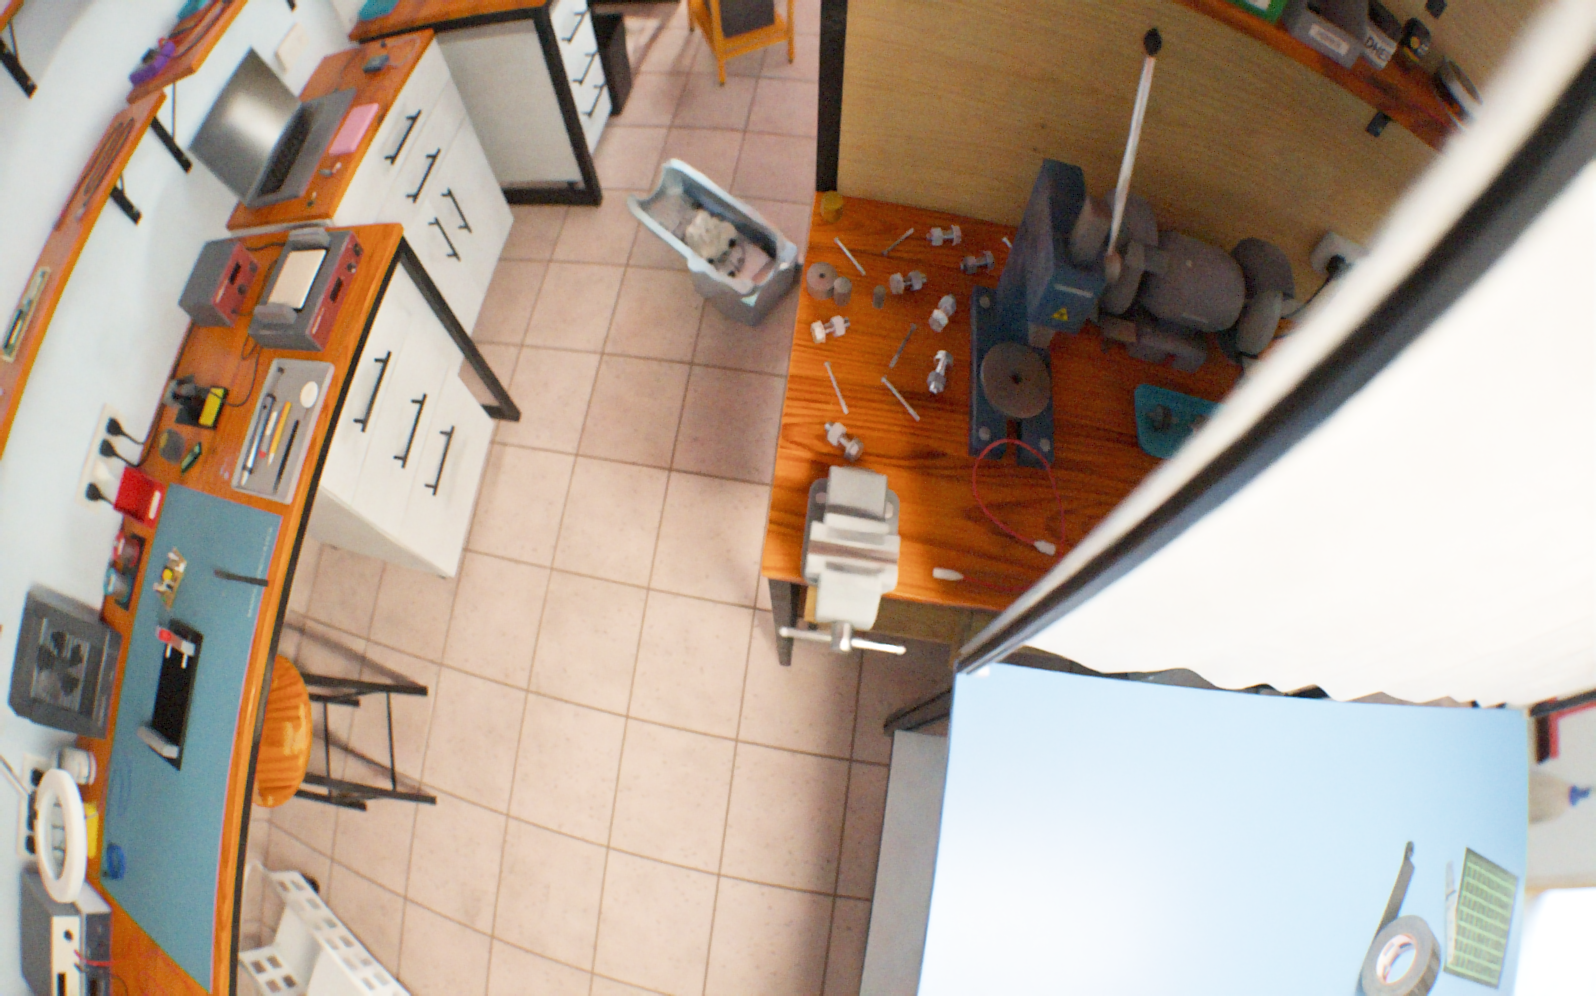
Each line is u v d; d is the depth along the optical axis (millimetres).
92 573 839
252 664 835
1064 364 959
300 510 937
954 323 980
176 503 927
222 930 686
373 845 1442
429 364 1394
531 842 1468
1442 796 697
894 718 1390
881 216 1048
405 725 1552
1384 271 165
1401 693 744
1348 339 177
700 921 1416
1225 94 698
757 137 2177
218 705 807
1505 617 407
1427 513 285
